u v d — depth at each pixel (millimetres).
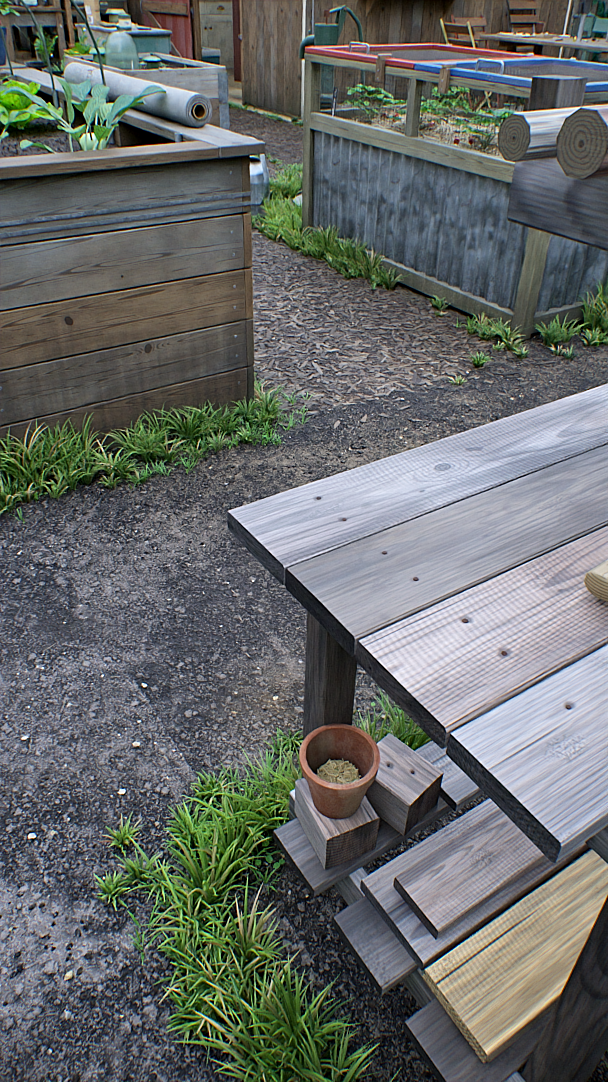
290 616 1743
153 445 2260
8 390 2059
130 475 2177
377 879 963
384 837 1034
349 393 2661
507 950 874
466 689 581
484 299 3202
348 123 3521
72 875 1238
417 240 3416
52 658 1621
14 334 1992
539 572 696
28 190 1838
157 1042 1048
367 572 690
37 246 1914
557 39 6463
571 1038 725
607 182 397
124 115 2430
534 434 905
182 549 1938
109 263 2035
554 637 628
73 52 6482
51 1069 1019
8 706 1514
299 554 710
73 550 1923
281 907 1203
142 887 1223
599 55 9133
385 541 729
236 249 2218
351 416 2533
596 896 928
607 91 2658
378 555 711
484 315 3189
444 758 1117
